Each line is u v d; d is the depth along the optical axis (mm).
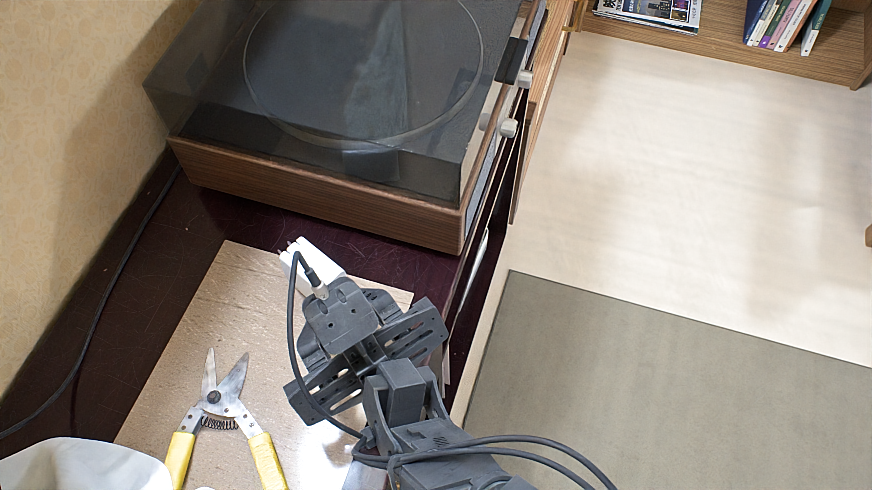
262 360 716
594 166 1760
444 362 1207
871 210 1686
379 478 656
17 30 610
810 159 1767
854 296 1567
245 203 819
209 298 753
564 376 1470
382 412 535
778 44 1841
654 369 1476
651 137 1807
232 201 820
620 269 1607
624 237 1652
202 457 666
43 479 649
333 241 791
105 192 787
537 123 1623
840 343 1509
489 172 840
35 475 655
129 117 793
